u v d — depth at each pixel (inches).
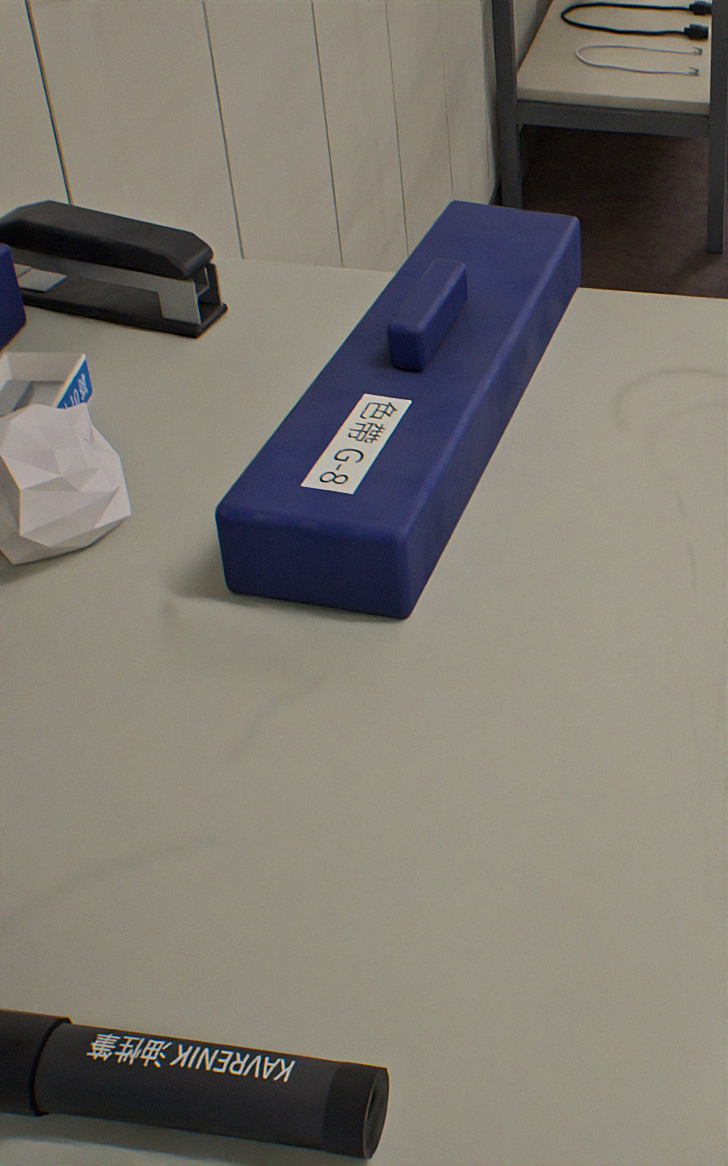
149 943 14.56
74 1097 12.73
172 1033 13.75
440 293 22.08
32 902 14.94
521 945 14.68
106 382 23.26
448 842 15.75
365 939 14.67
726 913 15.13
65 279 25.56
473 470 20.93
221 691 17.56
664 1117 13.21
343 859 15.50
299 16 61.86
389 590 18.49
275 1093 12.56
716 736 17.29
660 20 118.29
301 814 16.00
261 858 15.48
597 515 20.96
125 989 14.13
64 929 14.68
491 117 103.82
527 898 15.17
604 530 20.66
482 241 25.31
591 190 115.69
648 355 25.00
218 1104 12.58
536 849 15.72
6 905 14.90
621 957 14.61
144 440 21.96
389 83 76.26
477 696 17.67
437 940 14.69
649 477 21.85
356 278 26.79
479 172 100.27
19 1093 12.74
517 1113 13.19
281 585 18.76
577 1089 13.40
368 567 18.38
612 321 25.96
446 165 90.08
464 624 18.79
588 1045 13.78
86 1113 12.81
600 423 23.07
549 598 19.32
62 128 42.18
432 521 19.23
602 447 22.48
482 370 21.61
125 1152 12.81
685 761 16.92
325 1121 12.48
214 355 24.16
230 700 17.43
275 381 23.59
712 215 105.66
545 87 103.62
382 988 14.21
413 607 18.79
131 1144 12.87
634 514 21.03
